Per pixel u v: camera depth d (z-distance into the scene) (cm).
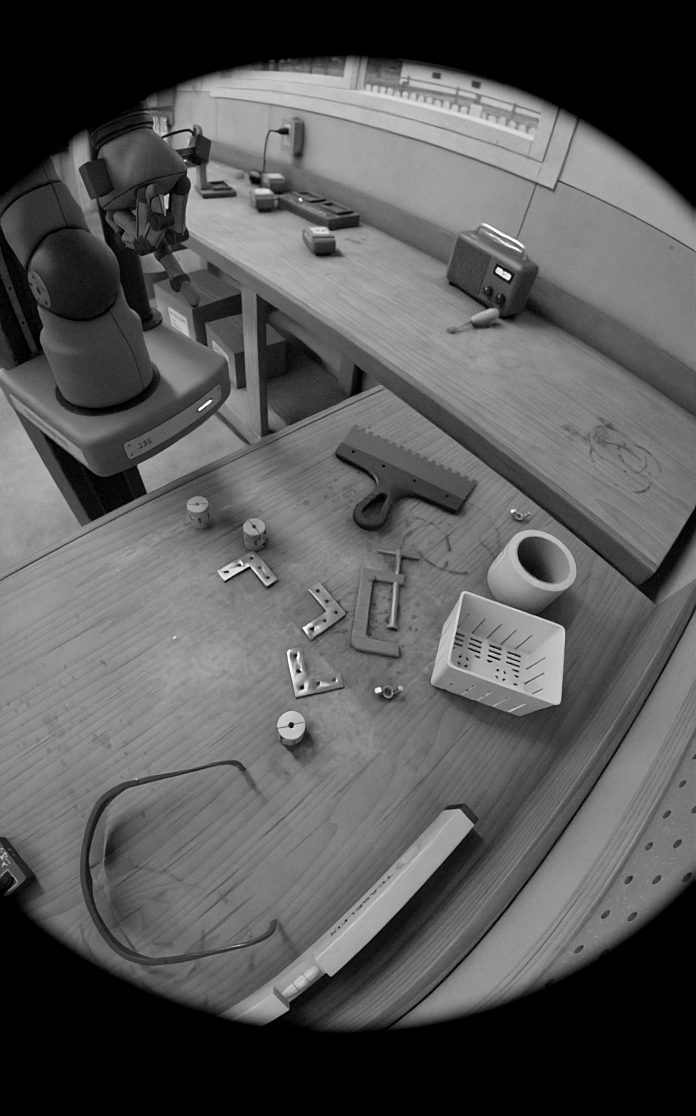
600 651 58.4
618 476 80.9
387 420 81.3
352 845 42.1
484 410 87.1
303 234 123.3
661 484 81.6
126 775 43.1
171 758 44.8
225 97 156.7
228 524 63.3
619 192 86.2
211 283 203.3
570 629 59.9
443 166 115.2
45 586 54.0
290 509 66.3
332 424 78.8
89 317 51.7
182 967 33.6
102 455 58.9
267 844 41.3
